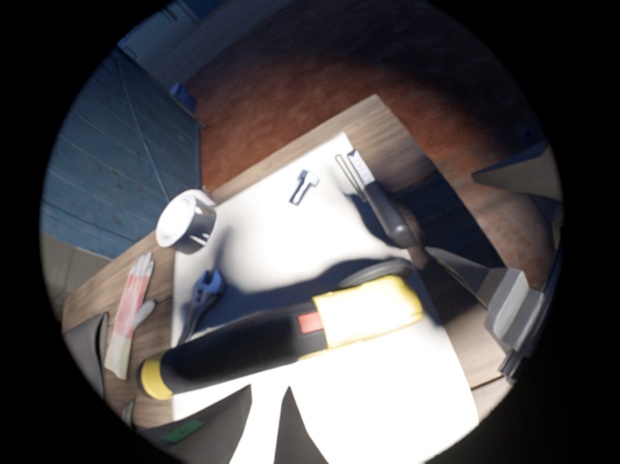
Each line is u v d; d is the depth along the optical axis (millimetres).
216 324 319
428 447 157
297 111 1851
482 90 1130
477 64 1210
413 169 273
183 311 362
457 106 1170
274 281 302
